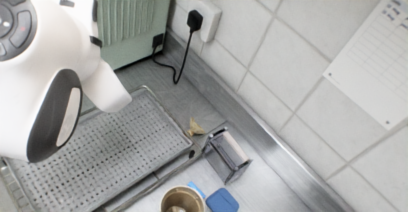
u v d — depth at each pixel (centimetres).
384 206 60.2
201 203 61.3
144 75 88.2
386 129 52.9
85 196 61.9
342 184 65.9
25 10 25.7
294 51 60.2
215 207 67.9
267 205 72.6
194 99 86.8
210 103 87.1
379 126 53.6
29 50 26.0
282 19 59.0
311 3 53.1
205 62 83.8
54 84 30.5
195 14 70.9
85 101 79.3
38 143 30.7
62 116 31.5
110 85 46.1
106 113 73.9
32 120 29.8
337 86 55.9
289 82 64.5
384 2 44.2
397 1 42.9
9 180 64.4
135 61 90.6
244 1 64.1
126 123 74.0
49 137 31.2
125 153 68.9
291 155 71.1
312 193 71.2
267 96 71.4
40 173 66.5
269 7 60.1
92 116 72.0
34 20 25.9
